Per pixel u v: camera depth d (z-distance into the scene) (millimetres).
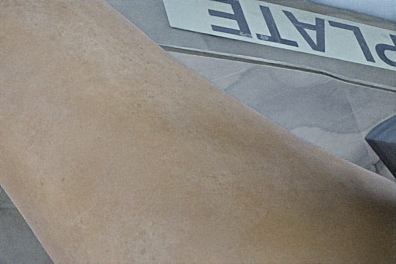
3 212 498
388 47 432
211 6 390
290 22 409
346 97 493
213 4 392
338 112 502
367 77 408
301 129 506
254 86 469
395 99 504
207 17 383
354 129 517
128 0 371
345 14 439
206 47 371
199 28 375
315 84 479
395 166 98
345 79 404
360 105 501
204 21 380
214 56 376
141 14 368
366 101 500
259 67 459
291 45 396
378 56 422
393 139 75
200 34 375
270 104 483
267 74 464
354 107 502
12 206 502
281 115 493
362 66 413
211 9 388
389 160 101
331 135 517
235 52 377
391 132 88
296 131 507
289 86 475
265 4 410
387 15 456
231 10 394
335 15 434
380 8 451
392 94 500
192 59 444
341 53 410
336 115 504
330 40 413
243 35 386
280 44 393
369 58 418
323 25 419
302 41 402
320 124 507
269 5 411
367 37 430
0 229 490
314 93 484
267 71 463
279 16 408
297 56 394
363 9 449
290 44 397
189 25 374
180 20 373
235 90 468
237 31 386
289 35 401
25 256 485
